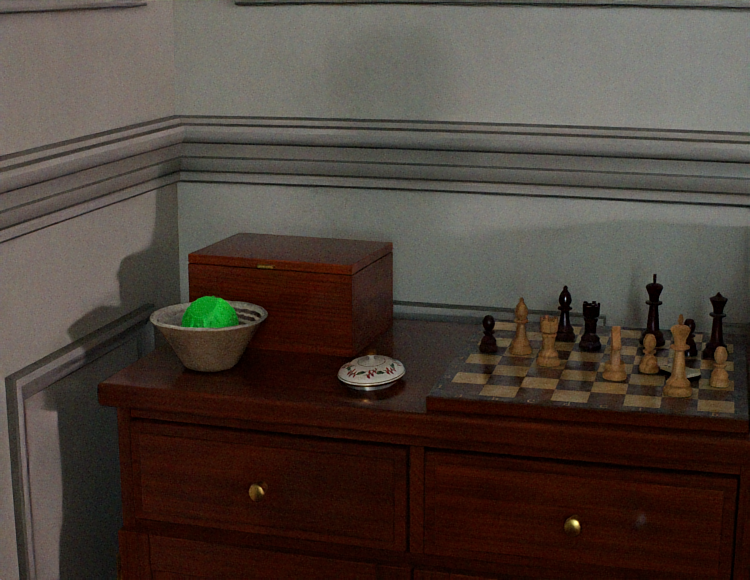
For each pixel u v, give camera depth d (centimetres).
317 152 195.3
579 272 189.0
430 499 153.6
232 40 197.6
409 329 186.3
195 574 163.7
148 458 163.3
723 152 177.1
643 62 180.7
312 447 156.7
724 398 148.5
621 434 143.3
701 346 170.2
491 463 150.6
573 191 185.8
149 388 159.5
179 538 163.5
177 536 164.0
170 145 197.0
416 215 194.4
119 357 188.7
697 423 142.8
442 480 152.4
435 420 149.2
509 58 186.1
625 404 146.8
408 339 181.1
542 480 148.9
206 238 205.0
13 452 160.6
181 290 207.9
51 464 171.0
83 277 177.1
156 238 198.6
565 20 182.8
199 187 203.7
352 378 157.7
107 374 185.3
